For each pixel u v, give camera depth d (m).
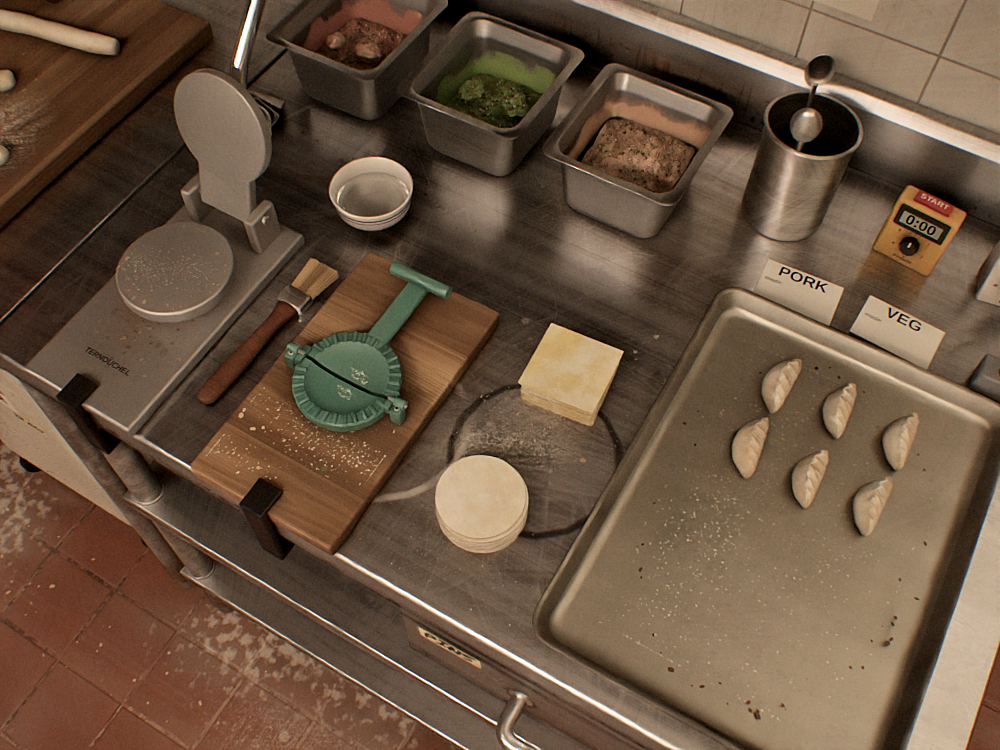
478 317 1.025
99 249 1.100
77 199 1.141
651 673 0.847
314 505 0.908
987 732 1.683
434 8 1.177
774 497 0.938
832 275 1.087
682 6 1.170
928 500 0.937
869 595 0.885
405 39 1.145
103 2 1.293
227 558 1.324
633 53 1.221
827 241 1.113
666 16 1.172
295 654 1.754
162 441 0.969
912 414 0.958
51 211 1.131
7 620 1.782
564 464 0.958
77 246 1.105
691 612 0.876
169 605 1.800
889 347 1.031
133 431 0.964
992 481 0.923
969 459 0.961
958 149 1.080
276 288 1.071
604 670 0.827
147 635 1.769
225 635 1.771
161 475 1.390
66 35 1.220
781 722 0.824
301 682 1.727
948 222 1.034
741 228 1.122
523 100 1.149
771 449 0.966
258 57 1.277
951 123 1.079
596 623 0.871
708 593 0.886
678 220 1.128
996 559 0.906
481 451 0.965
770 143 1.019
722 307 1.047
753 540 0.914
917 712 0.806
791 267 1.092
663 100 1.115
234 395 0.997
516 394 1.000
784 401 0.996
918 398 0.999
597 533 0.913
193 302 1.005
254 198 1.043
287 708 1.702
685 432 0.976
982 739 1.676
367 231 1.116
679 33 1.168
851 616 0.875
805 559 0.904
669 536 0.916
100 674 1.729
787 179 1.030
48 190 1.148
